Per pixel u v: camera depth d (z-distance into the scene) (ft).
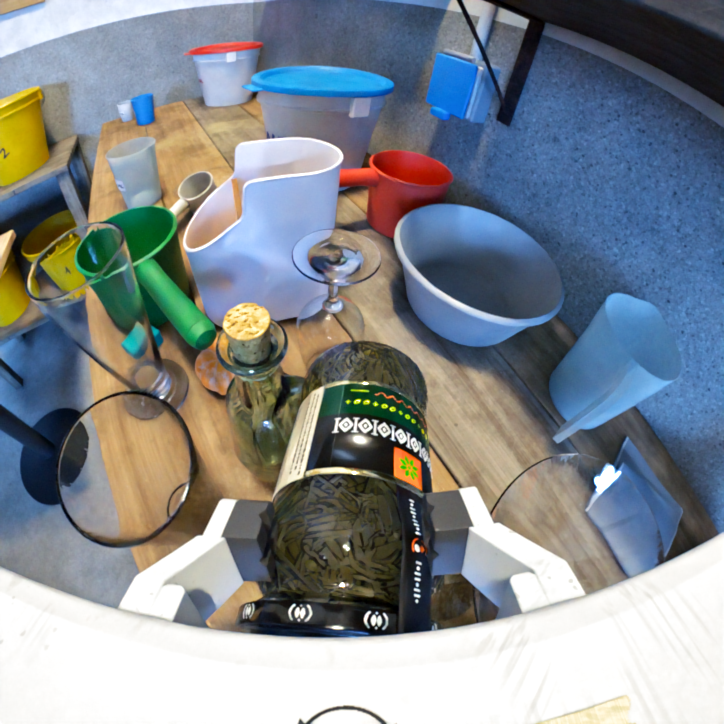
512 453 1.122
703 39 0.227
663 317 1.085
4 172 1.904
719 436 0.956
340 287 1.451
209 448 0.999
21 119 1.704
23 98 1.590
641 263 1.094
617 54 0.739
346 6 1.677
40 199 2.960
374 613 0.230
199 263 0.963
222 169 1.972
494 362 1.336
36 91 1.729
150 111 2.440
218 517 0.261
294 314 1.278
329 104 1.360
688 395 1.067
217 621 0.721
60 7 1.487
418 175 1.714
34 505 2.800
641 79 0.726
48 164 2.241
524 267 1.445
